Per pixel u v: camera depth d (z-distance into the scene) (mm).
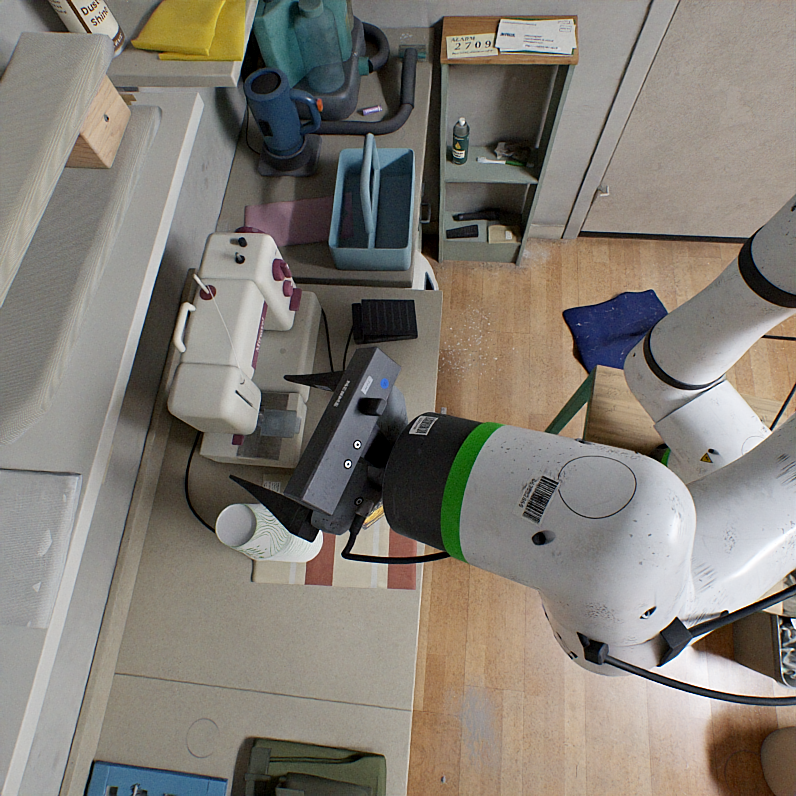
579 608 309
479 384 1986
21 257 486
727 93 1470
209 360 769
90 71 537
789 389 1893
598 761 1574
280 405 943
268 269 828
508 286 2110
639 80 1446
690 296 2039
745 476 402
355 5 1329
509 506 309
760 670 1493
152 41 675
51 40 548
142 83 693
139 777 830
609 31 1333
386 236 1159
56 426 528
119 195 593
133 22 714
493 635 1707
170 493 991
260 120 1095
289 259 1162
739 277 601
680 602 324
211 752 847
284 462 918
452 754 1607
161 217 602
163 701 876
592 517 282
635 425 1035
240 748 846
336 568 923
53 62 537
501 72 1472
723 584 366
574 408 1279
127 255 589
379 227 1168
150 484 973
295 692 866
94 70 541
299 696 867
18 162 496
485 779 1580
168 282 1021
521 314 2066
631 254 2117
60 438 523
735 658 1625
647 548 268
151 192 615
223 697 872
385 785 795
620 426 1037
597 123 1606
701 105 1514
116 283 578
